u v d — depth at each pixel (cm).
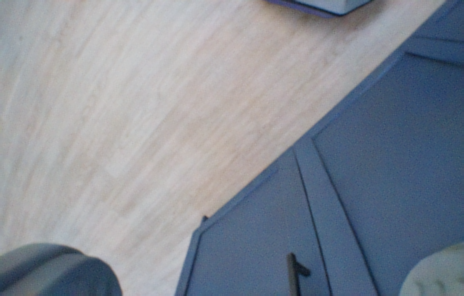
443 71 44.3
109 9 73.5
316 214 47.5
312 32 74.8
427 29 57.4
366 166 46.6
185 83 82.8
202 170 95.2
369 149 49.1
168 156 93.5
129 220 106.7
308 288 36.5
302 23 73.9
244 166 93.8
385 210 36.3
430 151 36.0
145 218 105.6
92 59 80.2
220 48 78.1
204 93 84.0
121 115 88.0
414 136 41.0
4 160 98.6
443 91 41.2
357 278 31.2
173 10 73.7
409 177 36.5
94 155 94.9
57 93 85.2
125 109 87.0
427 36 55.5
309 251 42.1
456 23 49.3
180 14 74.2
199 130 89.1
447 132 35.2
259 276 48.7
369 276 30.0
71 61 80.4
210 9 73.4
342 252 36.4
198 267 71.6
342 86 80.9
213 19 74.6
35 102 86.8
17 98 86.3
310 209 50.8
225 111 86.1
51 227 112.7
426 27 58.5
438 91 42.3
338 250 37.3
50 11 73.1
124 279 123.6
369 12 71.0
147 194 100.7
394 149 43.2
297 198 56.4
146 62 80.4
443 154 33.5
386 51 75.4
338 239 38.9
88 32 76.4
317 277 36.7
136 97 85.2
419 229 29.5
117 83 83.4
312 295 34.9
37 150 95.4
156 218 105.3
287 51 77.6
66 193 103.2
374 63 77.3
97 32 76.5
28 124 90.7
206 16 74.3
